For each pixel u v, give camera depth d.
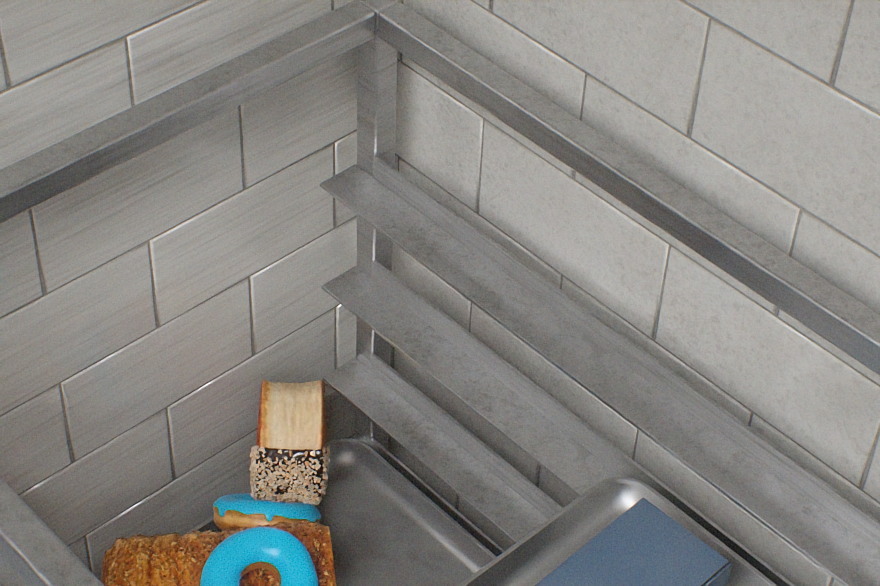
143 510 1.656
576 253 1.406
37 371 1.443
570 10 1.273
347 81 1.518
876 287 1.170
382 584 1.589
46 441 1.500
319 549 1.488
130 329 1.496
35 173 1.193
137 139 1.238
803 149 1.161
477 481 1.533
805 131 1.152
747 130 1.192
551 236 1.422
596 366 1.310
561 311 1.343
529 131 1.270
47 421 1.487
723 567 1.223
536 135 1.265
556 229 1.412
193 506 1.711
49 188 1.204
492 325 1.552
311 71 1.477
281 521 1.547
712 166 1.236
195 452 1.663
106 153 1.224
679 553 1.224
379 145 1.441
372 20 1.348
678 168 1.264
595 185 1.346
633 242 1.344
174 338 1.546
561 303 1.338
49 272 1.388
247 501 1.555
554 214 1.404
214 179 1.466
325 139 1.541
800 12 1.108
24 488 1.514
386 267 1.547
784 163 1.180
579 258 1.407
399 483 1.657
